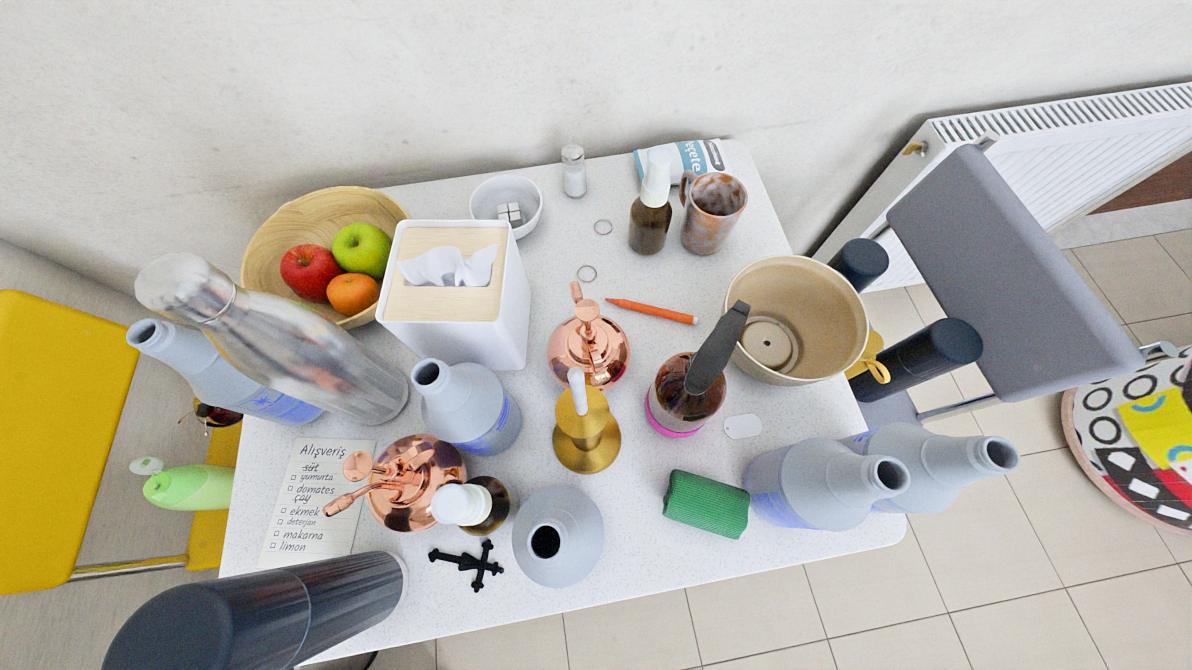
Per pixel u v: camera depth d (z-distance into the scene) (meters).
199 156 0.607
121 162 0.594
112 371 0.640
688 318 0.578
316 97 0.559
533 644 1.065
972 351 0.583
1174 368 1.031
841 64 0.653
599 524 0.373
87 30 0.452
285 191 0.689
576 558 0.337
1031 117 0.755
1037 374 0.582
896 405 0.807
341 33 0.496
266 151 0.618
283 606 0.285
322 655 0.442
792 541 0.480
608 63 0.586
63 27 0.446
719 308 0.597
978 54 0.680
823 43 0.615
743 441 0.524
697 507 0.446
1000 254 0.602
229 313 0.303
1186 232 1.534
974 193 0.622
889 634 1.065
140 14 0.447
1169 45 0.732
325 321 0.386
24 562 0.517
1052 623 1.071
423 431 0.533
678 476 0.461
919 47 0.649
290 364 0.353
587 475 0.510
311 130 0.600
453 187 0.689
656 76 0.617
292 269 0.540
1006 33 0.653
